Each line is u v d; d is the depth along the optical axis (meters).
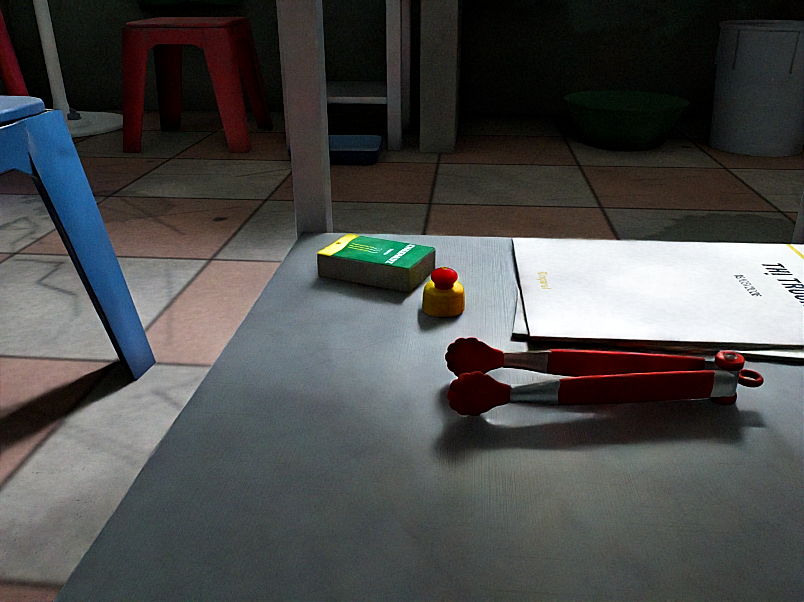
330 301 0.565
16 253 1.064
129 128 1.645
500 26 1.980
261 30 2.049
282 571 0.310
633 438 0.397
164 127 1.904
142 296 0.918
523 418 0.415
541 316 0.520
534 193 1.333
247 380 0.456
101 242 0.678
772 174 1.444
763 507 0.345
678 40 1.949
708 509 0.344
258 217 1.213
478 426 0.408
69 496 0.567
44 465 0.603
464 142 1.736
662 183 1.389
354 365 0.473
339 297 0.572
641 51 1.970
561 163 1.539
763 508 0.344
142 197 1.327
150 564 0.314
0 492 0.572
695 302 0.540
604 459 0.380
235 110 1.620
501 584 0.303
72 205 0.640
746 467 0.373
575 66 2.003
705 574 0.307
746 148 1.588
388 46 1.567
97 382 0.725
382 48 2.036
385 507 0.347
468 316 0.539
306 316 0.541
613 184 1.385
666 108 1.731
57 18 2.093
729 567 0.310
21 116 0.583
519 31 1.980
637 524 0.335
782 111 1.532
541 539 0.327
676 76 1.987
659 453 0.384
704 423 0.409
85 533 0.529
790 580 0.304
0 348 0.793
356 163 1.526
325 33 2.035
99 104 2.188
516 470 0.372
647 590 0.299
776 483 0.361
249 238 1.117
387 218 1.203
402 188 1.370
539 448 0.389
